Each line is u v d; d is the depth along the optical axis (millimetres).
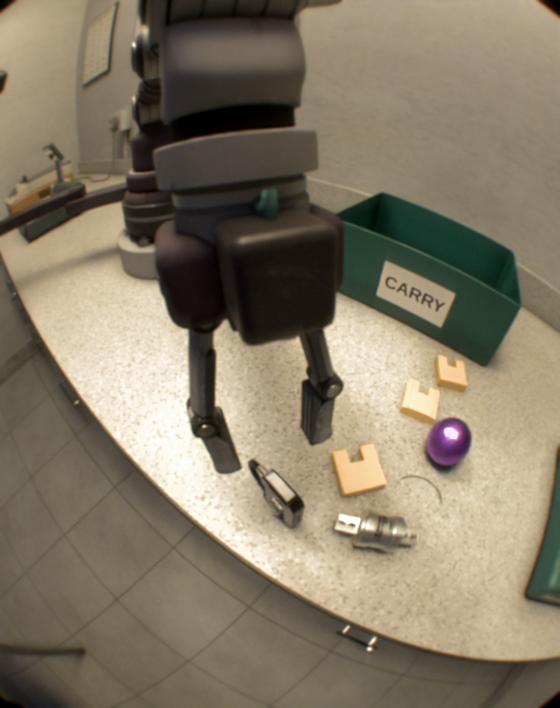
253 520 210
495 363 331
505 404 287
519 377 316
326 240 60
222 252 64
